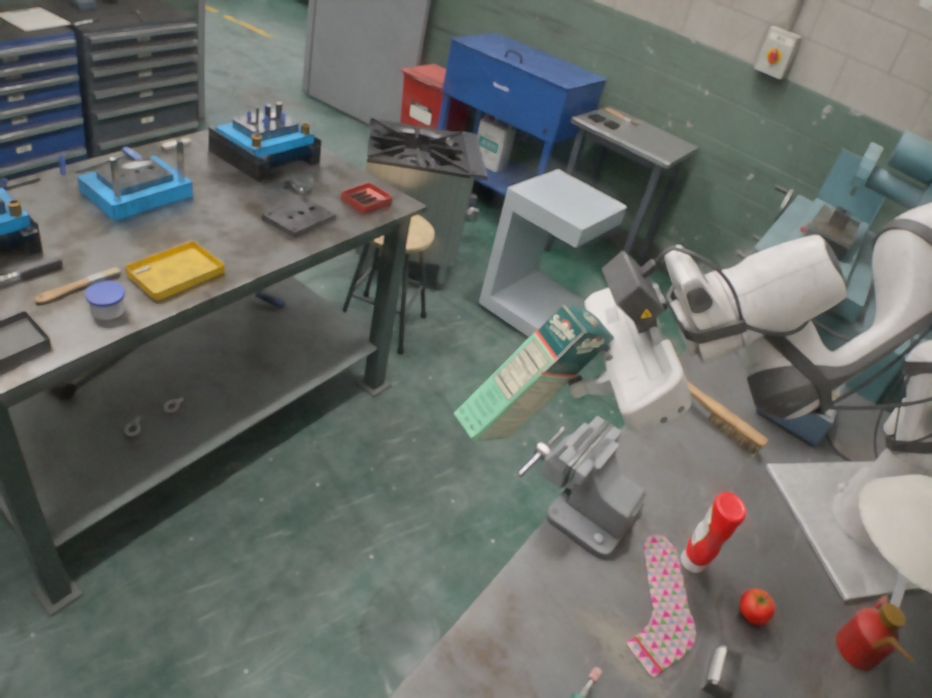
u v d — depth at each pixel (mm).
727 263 3529
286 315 2412
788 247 674
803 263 656
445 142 3008
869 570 1163
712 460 1330
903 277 741
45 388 1292
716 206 3441
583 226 2609
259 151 1968
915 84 2662
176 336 2196
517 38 3730
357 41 4251
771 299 662
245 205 1867
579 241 2624
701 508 1220
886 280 765
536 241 3111
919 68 2627
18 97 2567
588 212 2722
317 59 4508
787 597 1096
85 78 2799
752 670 972
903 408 1489
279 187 1990
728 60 3107
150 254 1594
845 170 2513
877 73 2738
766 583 1111
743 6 2963
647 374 680
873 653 974
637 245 3812
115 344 1347
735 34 3038
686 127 3368
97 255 1544
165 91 3157
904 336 728
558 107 3199
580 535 1093
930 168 2042
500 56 3306
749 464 1345
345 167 2189
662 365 677
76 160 2945
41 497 1614
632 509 1088
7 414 1229
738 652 993
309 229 1832
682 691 924
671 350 673
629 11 3294
